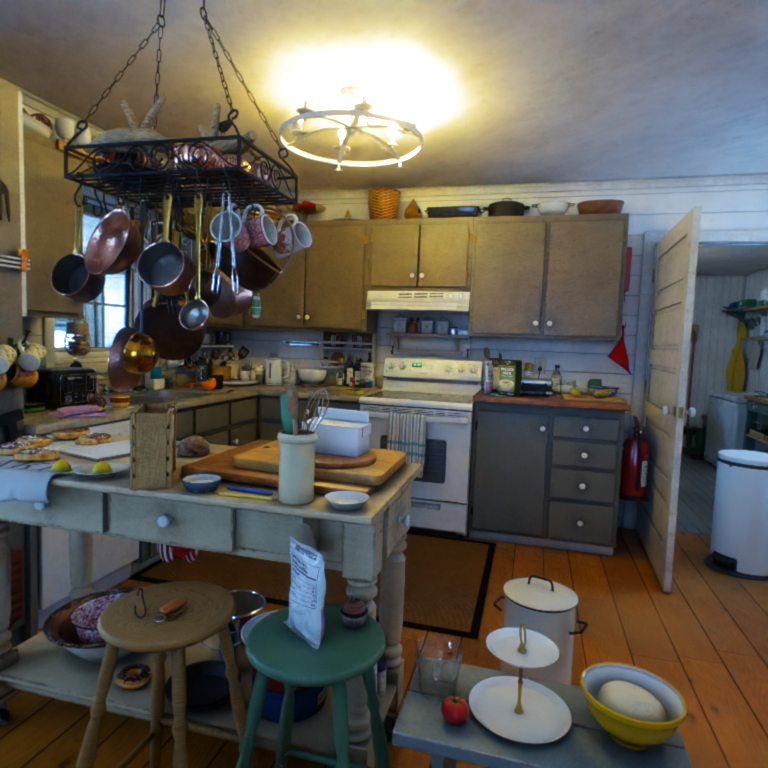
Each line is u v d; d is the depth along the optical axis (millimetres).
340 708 1156
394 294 4057
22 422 2220
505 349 4173
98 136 1528
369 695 1357
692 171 3654
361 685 1445
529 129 3031
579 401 3343
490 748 1107
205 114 2990
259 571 3049
